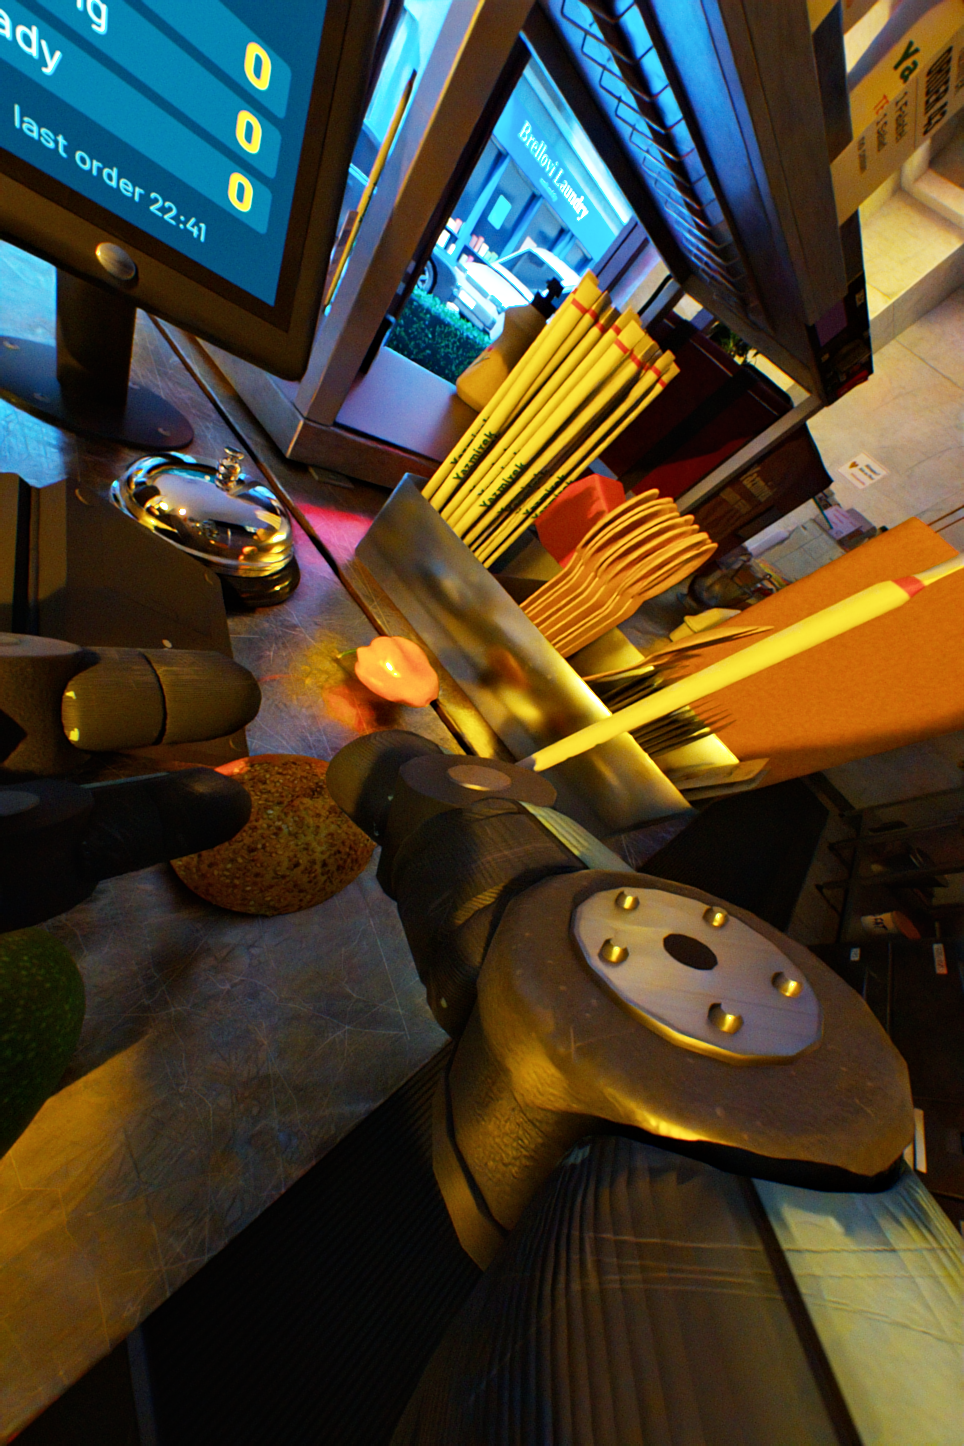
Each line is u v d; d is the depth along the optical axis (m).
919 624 0.286
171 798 0.080
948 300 2.577
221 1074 0.132
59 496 0.151
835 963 1.723
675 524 0.223
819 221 0.330
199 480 0.202
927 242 2.309
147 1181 0.114
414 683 0.236
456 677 0.304
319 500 0.353
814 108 0.263
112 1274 0.103
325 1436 0.608
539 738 0.276
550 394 0.231
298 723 0.220
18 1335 0.093
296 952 0.161
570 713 0.258
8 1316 0.094
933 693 0.292
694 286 0.645
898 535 0.280
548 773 0.280
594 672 0.352
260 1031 0.143
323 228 0.207
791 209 0.314
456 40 0.201
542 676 0.262
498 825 0.054
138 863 0.076
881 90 0.320
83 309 0.231
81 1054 0.120
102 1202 0.108
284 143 0.186
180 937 0.146
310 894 0.152
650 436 0.762
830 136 0.293
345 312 0.281
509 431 0.247
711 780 0.256
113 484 0.208
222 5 0.161
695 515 0.807
